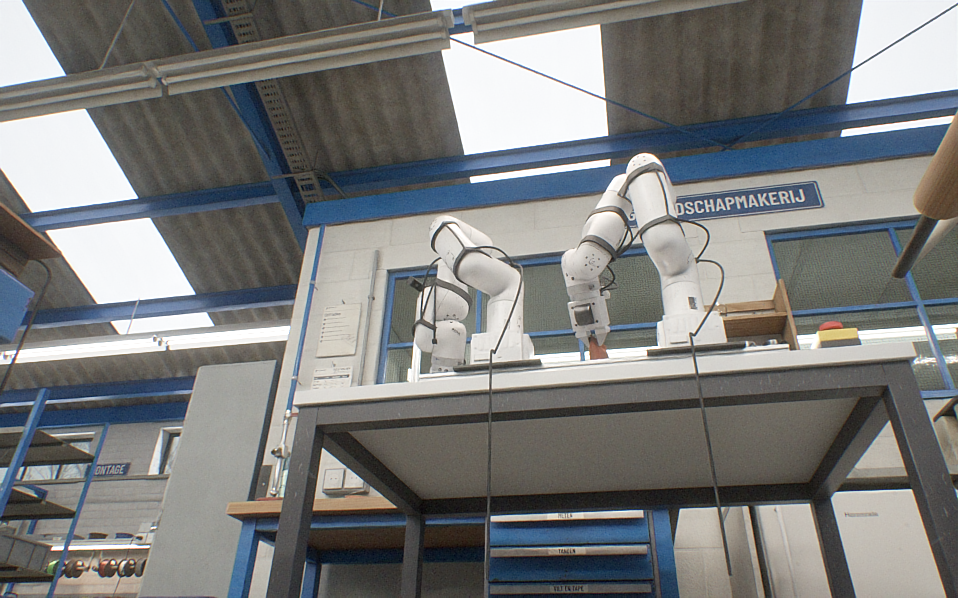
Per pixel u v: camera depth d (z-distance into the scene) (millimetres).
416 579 1839
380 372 3262
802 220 3185
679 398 1204
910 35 4253
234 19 4137
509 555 2007
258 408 3350
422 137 4882
